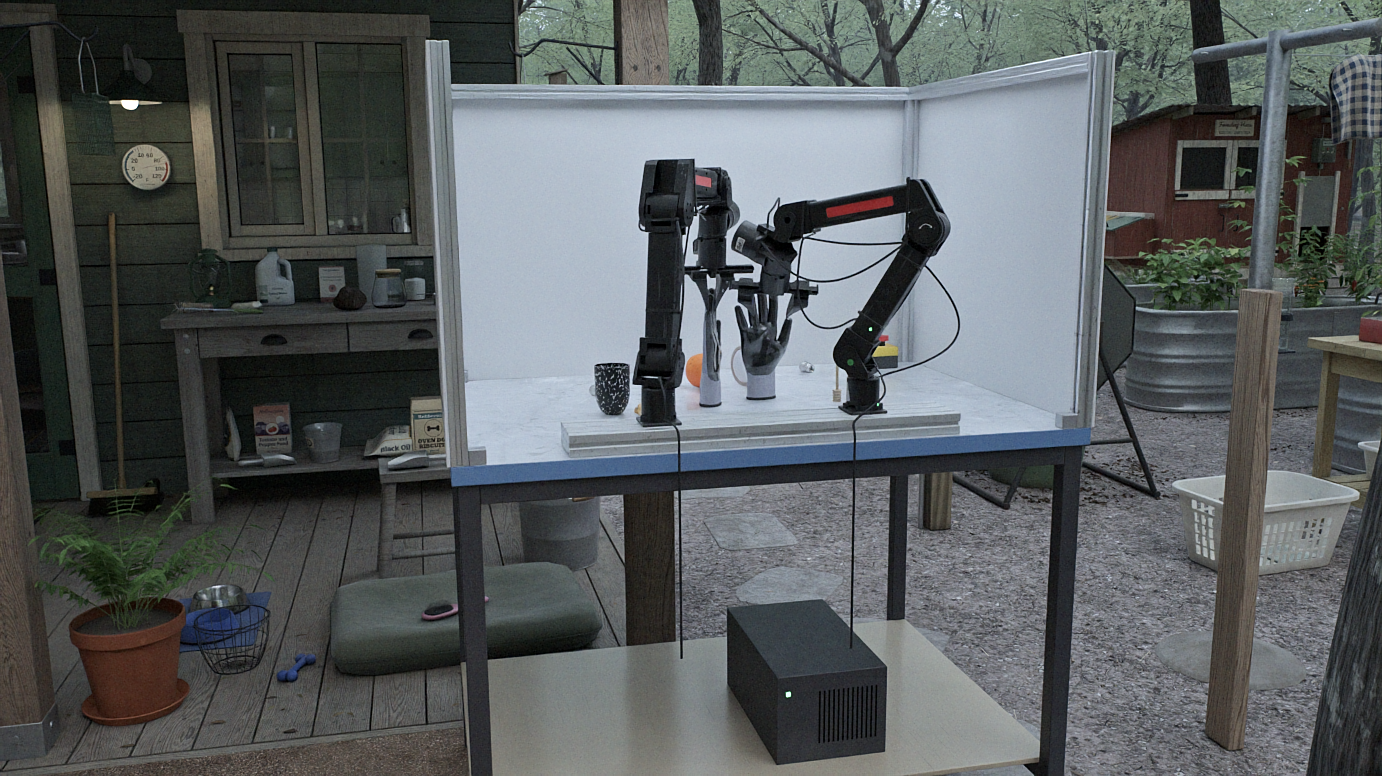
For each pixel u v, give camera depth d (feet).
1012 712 9.902
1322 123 31.523
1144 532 14.849
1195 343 21.984
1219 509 13.087
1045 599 12.536
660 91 8.825
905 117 9.331
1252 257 10.191
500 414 7.660
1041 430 7.009
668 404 6.610
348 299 15.633
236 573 13.628
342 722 9.834
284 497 16.909
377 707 10.108
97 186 16.187
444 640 10.839
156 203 16.398
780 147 9.187
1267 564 13.530
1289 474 14.263
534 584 12.279
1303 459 18.550
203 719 9.968
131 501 15.997
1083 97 6.983
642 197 6.621
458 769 9.032
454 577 12.377
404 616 11.573
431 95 5.888
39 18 15.562
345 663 10.588
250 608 12.465
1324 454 14.631
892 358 9.320
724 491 16.950
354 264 17.155
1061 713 7.446
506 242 8.850
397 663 10.724
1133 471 17.827
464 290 8.845
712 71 32.191
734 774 7.432
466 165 8.682
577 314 9.070
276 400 17.254
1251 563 8.912
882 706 7.632
